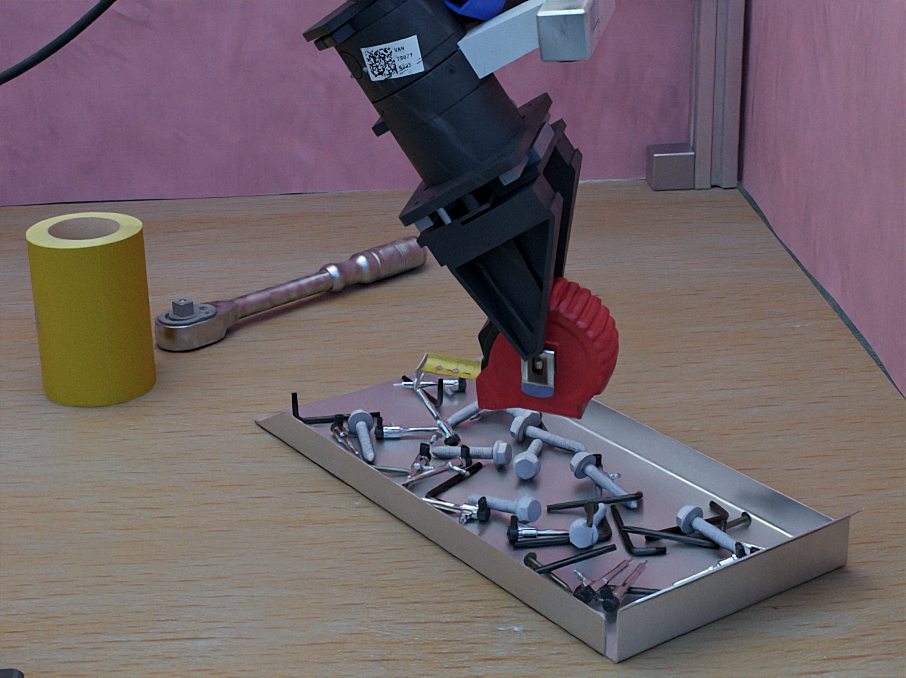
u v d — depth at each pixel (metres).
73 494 1.074
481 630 0.918
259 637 0.916
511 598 0.948
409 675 0.879
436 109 0.887
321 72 1.611
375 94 0.897
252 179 1.641
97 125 1.614
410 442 1.131
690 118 1.641
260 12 1.585
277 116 1.623
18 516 1.048
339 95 1.620
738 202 1.598
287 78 1.611
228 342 1.302
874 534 1.007
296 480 1.086
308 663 0.891
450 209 0.921
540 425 1.141
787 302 1.358
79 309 1.170
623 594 0.930
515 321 0.938
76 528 1.032
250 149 1.630
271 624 0.927
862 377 1.219
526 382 0.963
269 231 1.546
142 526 1.033
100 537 1.022
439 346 1.287
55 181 1.631
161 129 1.617
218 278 1.434
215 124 1.618
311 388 1.219
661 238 1.507
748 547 0.983
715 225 1.538
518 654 0.896
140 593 0.960
